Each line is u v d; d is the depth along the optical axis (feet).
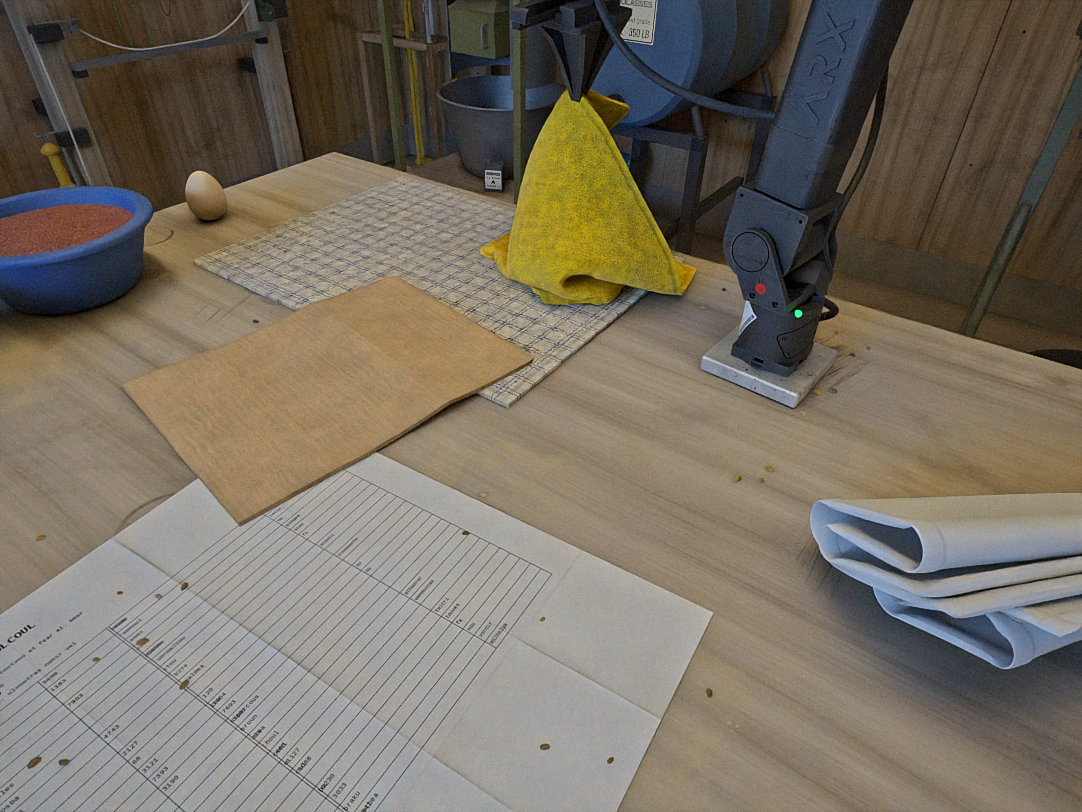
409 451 1.724
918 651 1.301
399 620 1.335
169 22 7.956
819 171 1.596
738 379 1.945
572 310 2.250
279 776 1.105
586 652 1.286
